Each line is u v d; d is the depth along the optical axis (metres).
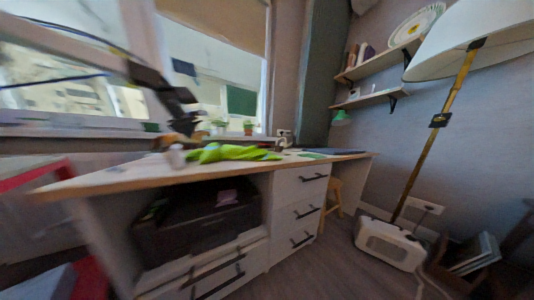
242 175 0.571
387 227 0.566
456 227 0.600
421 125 0.668
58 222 0.193
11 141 0.441
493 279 0.419
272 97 0.929
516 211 0.475
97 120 0.565
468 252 0.453
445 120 0.481
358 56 0.792
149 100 0.633
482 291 0.450
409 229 0.742
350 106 0.914
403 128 0.732
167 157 0.395
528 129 0.444
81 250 0.579
